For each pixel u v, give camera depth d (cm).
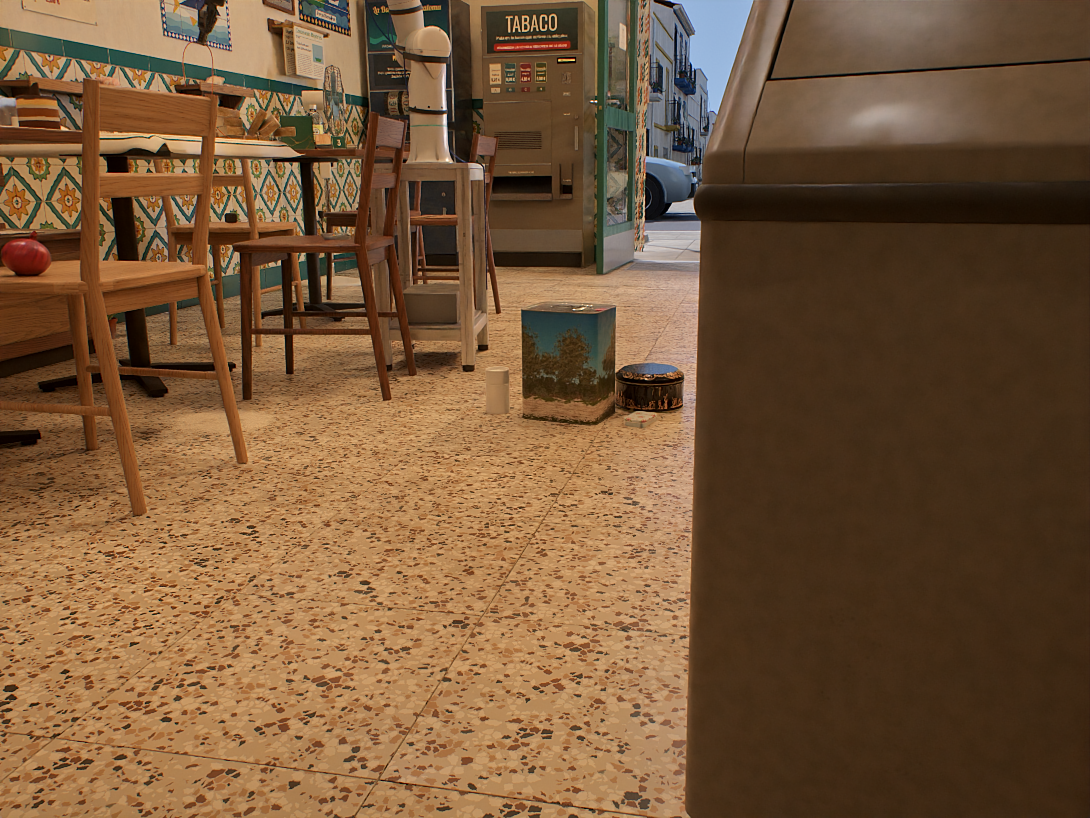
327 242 274.5
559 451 225.3
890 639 81.1
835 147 75.0
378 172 303.7
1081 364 70.0
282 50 561.1
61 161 390.1
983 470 74.7
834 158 75.1
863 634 82.1
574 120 642.8
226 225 372.2
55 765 107.5
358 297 513.5
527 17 634.2
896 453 77.6
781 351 80.4
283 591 151.0
